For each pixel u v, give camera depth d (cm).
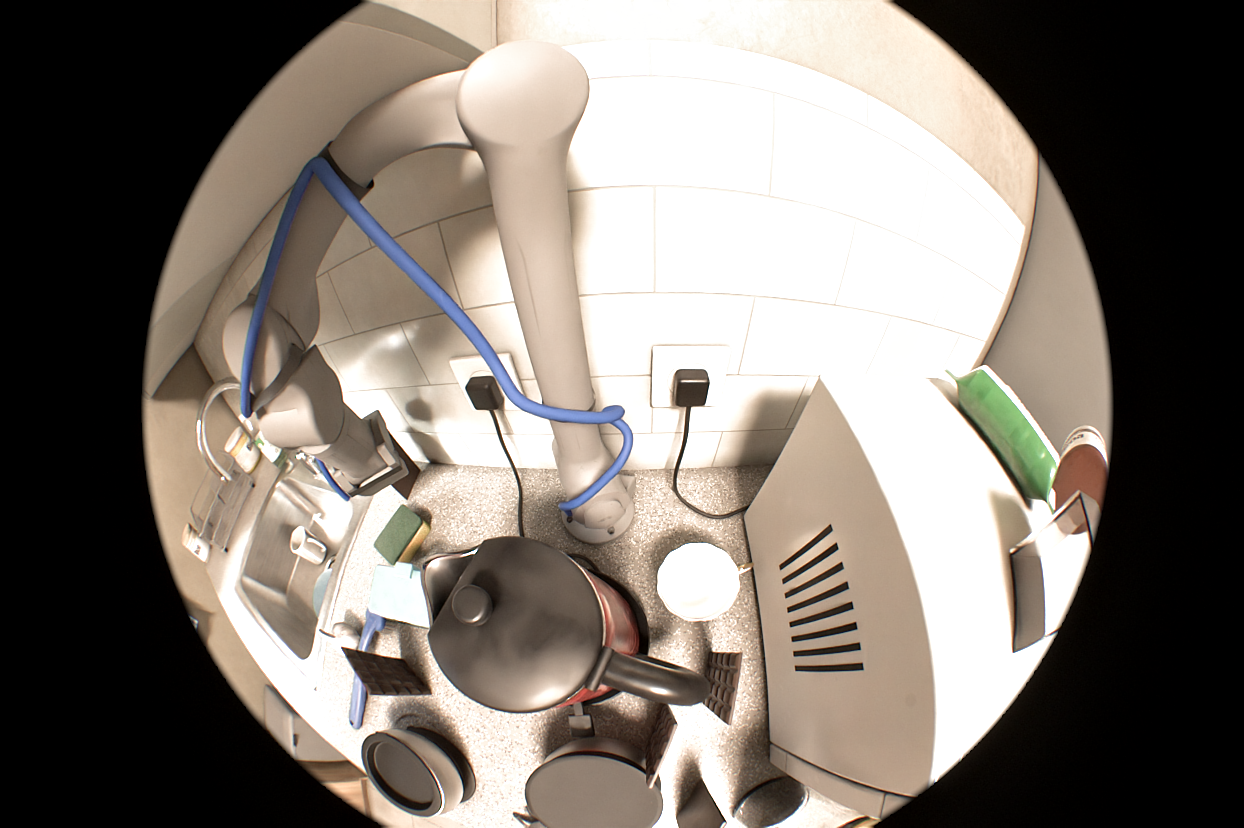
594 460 29.4
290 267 7.7
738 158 16.9
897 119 9.4
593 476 29.4
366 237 19.4
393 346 29.6
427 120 8.0
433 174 16.7
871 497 13.6
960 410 16.0
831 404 18.7
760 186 18.3
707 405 34.9
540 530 39.2
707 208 20.3
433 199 18.4
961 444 13.4
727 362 30.4
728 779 12.4
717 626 28.4
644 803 8.7
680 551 31.8
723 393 34.8
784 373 32.3
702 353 29.7
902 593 9.0
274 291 7.6
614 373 33.0
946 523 9.6
